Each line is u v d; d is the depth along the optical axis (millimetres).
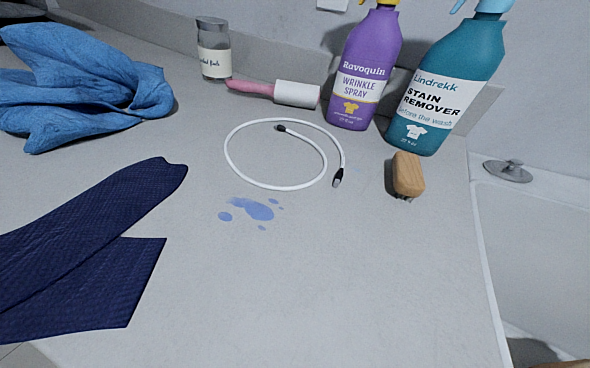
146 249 243
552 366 456
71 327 195
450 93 374
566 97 446
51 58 369
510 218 468
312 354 196
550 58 430
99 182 309
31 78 395
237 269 241
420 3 457
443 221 324
